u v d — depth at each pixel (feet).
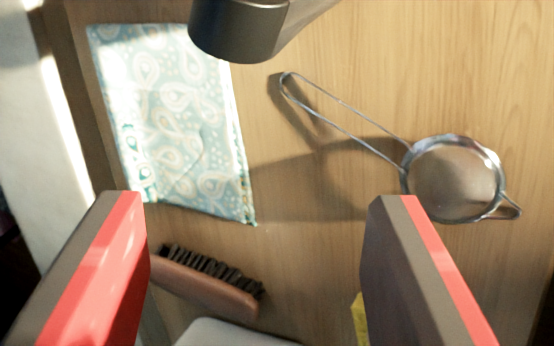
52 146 2.017
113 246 0.260
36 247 2.611
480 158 1.245
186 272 1.907
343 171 1.471
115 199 0.303
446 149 1.209
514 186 1.236
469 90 1.170
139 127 1.768
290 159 1.541
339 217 1.568
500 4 1.033
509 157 1.204
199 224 1.912
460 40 1.119
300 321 1.933
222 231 1.869
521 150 1.180
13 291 11.847
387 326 0.257
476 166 1.262
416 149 1.266
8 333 0.191
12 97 1.987
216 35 0.873
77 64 1.936
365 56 1.255
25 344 0.182
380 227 0.289
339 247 1.634
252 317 1.837
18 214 2.517
